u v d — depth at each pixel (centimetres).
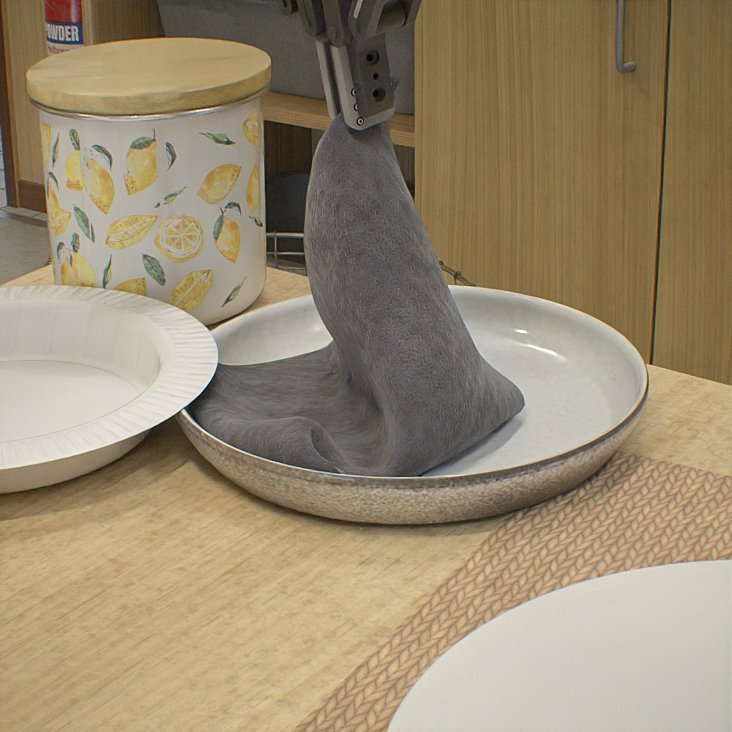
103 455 70.5
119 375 79.9
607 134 183.4
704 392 77.7
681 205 180.9
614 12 177.3
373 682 55.8
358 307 67.3
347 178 66.6
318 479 64.3
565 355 79.0
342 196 66.8
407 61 208.8
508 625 56.6
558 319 80.0
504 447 70.7
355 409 73.3
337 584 62.3
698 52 172.9
